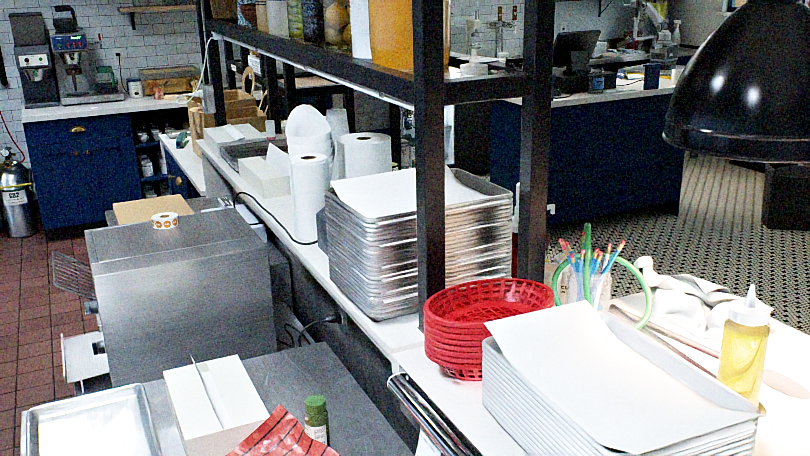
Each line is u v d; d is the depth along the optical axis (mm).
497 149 5207
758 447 1098
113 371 1863
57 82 5574
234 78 4225
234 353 1987
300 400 1665
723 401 1011
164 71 5684
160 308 1866
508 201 1517
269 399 1672
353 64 1539
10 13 5238
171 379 1647
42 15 5404
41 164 5071
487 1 6853
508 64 1431
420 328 1445
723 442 943
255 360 1837
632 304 1553
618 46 7040
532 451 1054
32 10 5369
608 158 5061
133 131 5746
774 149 1047
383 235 1412
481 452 1105
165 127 5679
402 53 1505
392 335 1429
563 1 6877
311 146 1942
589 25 7396
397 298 1464
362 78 1506
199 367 1713
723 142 1075
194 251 1913
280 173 2311
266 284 1967
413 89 1298
